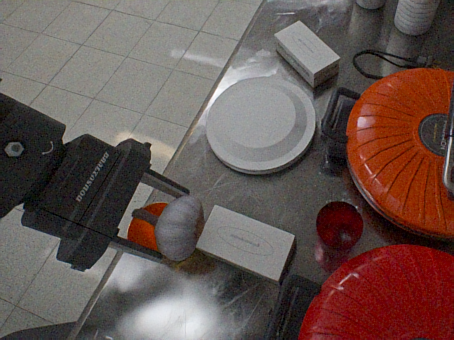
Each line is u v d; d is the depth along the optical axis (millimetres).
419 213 593
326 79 861
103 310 621
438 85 719
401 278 537
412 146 650
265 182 734
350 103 761
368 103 708
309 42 859
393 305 519
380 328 504
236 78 880
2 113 285
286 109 780
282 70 887
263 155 734
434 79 727
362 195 671
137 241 595
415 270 543
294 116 769
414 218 597
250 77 880
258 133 751
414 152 643
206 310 615
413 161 636
